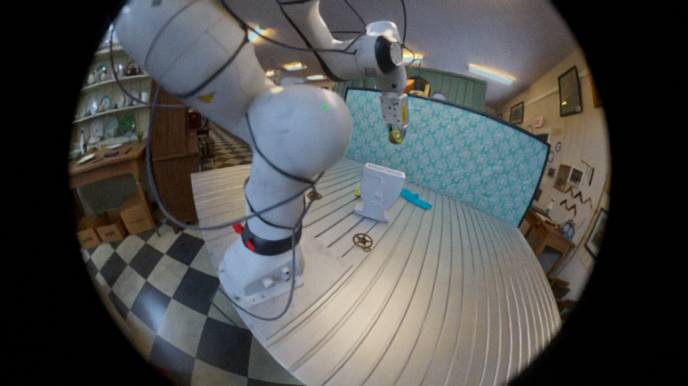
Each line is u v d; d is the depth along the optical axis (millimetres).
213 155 2157
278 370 288
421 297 281
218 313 468
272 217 219
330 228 530
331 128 139
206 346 238
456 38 1670
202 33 63
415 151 1125
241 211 478
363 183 585
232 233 374
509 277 274
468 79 1048
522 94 1761
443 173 1014
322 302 259
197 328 304
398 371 107
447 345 137
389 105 405
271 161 157
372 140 1337
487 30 1009
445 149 979
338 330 200
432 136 1023
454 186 971
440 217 699
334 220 561
